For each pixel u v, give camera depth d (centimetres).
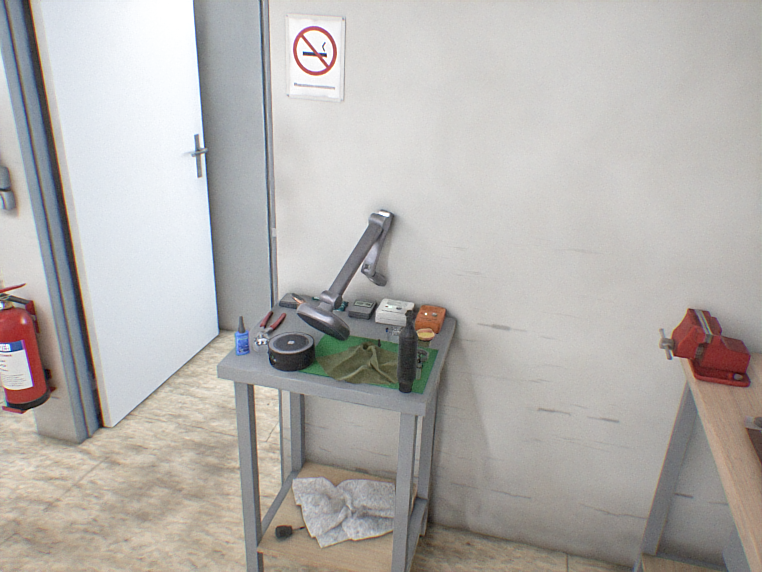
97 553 211.6
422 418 203.1
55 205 229.1
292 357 159.7
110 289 256.4
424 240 187.3
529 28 157.9
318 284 202.6
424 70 168.3
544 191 172.7
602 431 197.0
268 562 210.9
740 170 158.2
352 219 190.6
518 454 208.4
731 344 159.3
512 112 166.8
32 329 232.2
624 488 203.0
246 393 169.1
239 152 310.7
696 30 148.9
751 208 161.0
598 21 153.4
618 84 157.7
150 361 290.8
